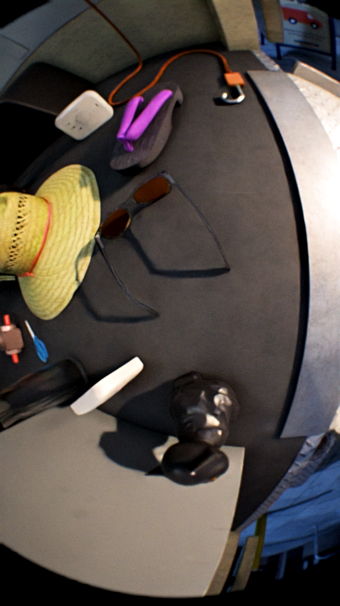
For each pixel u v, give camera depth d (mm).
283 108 153
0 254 211
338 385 151
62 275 289
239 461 172
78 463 152
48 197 287
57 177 312
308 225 167
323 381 161
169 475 104
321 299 165
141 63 229
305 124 146
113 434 238
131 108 194
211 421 158
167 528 66
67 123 235
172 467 107
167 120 207
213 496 114
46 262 285
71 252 280
